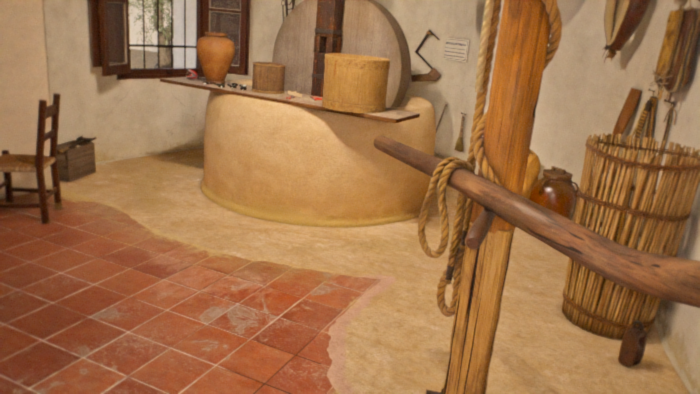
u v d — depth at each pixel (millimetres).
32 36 4098
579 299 3043
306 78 5104
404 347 2726
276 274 3373
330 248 3822
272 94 4278
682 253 3001
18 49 4041
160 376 2351
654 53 3759
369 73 3723
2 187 3878
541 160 5076
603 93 4410
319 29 4705
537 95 1754
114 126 5365
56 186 4021
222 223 4094
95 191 4518
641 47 3969
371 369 2530
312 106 3968
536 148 5118
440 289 2164
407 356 2654
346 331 2819
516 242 4259
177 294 3032
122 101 5369
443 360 2648
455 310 1986
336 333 2794
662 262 1148
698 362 2582
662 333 3068
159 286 3100
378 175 4240
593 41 4508
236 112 4205
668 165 2649
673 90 3278
